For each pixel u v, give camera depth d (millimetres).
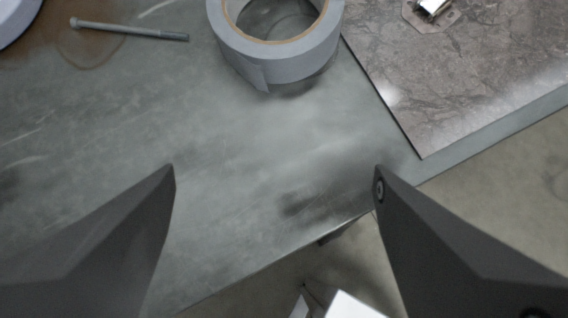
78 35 356
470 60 339
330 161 318
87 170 319
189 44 352
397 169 316
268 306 1128
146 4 365
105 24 349
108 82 342
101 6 364
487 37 345
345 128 327
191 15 361
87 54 349
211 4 311
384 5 356
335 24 301
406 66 338
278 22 358
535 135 1269
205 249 299
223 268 295
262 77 311
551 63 337
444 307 86
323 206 308
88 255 78
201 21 359
